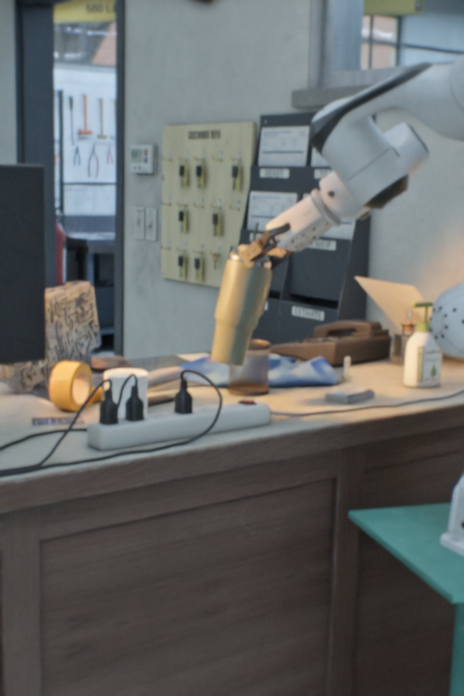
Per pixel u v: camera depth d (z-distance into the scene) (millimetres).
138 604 1587
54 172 4552
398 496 1912
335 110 1542
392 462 1871
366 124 1556
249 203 3029
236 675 1736
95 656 1553
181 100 3341
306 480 1747
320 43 2836
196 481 1603
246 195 3073
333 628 1845
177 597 1631
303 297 2899
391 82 1439
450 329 1377
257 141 3018
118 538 1544
